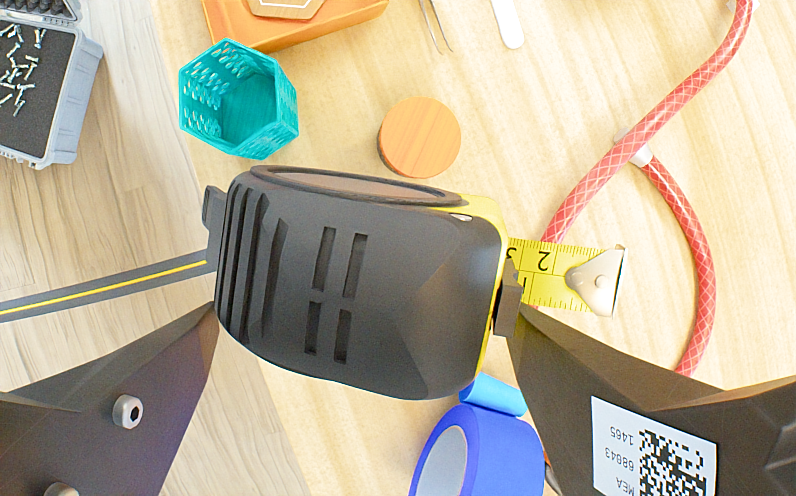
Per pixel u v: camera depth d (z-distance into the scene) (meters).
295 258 0.090
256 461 1.095
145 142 1.304
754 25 0.333
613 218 0.321
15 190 1.319
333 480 0.302
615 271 0.111
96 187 1.294
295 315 0.088
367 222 0.088
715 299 0.282
